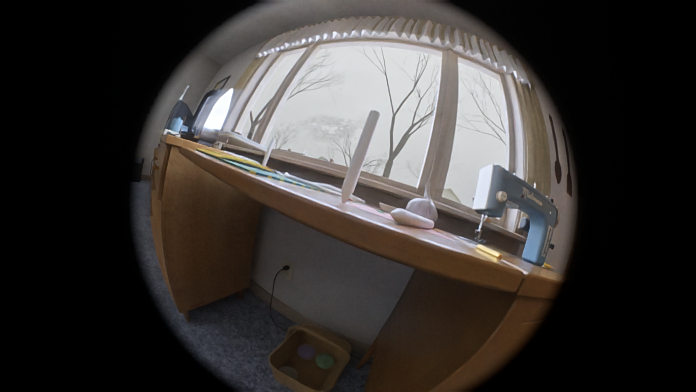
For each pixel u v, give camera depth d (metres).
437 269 0.078
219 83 1.213
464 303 0.141
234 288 0.576
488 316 0.087
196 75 1.073
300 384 0.231
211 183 0.392
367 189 0.625
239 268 0.603
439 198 0.649
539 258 0.203
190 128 0.305
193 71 0.955
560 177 0.328
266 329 0.548
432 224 0.194
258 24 0.722
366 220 0.092
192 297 0.323
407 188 0.688
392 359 0.226
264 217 0.770
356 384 0.367
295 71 0.918
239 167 0.153
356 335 0.614
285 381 0.254
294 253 0.712
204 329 0.314
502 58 0.364
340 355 0.477
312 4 0.562
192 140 0.293
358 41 0.802
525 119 0.402
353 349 0.599
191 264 0.340
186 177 0.290
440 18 0.478
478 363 0.061
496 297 0.092
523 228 0.297
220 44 0.849
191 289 0.326
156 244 0.390
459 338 0.106
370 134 0.159
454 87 0.629
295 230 0.715
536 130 0.369
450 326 0.139
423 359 0.137
